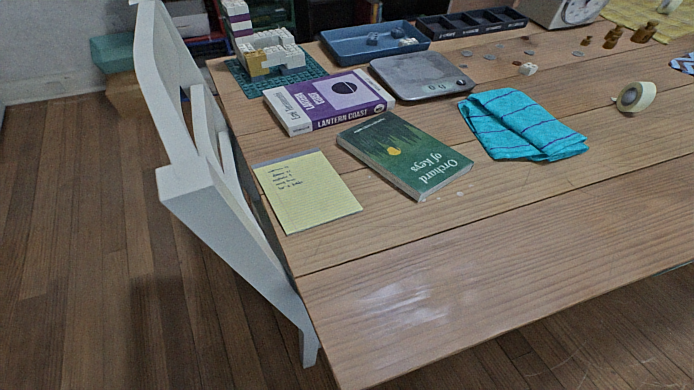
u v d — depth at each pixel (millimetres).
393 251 424
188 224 246
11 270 1197
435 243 431
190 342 1039
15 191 1433
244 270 337
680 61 703
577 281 397
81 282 1167
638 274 403
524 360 1005
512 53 738
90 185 1453
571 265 411
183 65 499
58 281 1169
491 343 1036
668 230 443
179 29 1567
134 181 1468
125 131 1683
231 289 1150
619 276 401
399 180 478
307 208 460
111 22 1689
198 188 220
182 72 507
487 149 536
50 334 1056
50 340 1045
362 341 355
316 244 431
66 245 1262
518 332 1056
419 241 433
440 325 366
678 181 497
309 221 447
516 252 422
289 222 446
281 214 454
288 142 554
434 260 416
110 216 1347
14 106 1815
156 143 1624
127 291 1146
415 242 432
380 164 492
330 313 374
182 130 259
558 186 492
